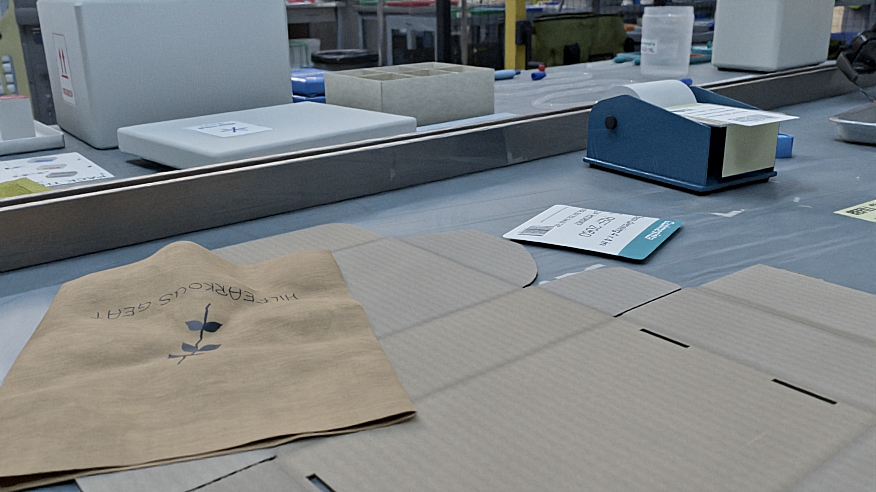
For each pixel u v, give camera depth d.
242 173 0.756
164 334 0.509
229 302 0.550
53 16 1.148
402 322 0.532
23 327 0.543
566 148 1.037
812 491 0.354
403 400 0.422
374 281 0.605
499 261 0.642
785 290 0.574
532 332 0.514
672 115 0.843
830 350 0.483
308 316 0.519
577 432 0.401
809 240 0.689
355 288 0.592
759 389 0.440
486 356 0.483
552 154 1.022
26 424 0.403
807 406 0.422
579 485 0.360
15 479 0.375
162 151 0.944
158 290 0.560
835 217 0.751
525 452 0.385
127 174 0.966
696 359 0.475
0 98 1.098
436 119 1.257
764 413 0.416
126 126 1.115
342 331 0.514
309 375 0.455
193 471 0.375
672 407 0.423
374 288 0.591
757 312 0.539
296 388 0.444
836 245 0.675
